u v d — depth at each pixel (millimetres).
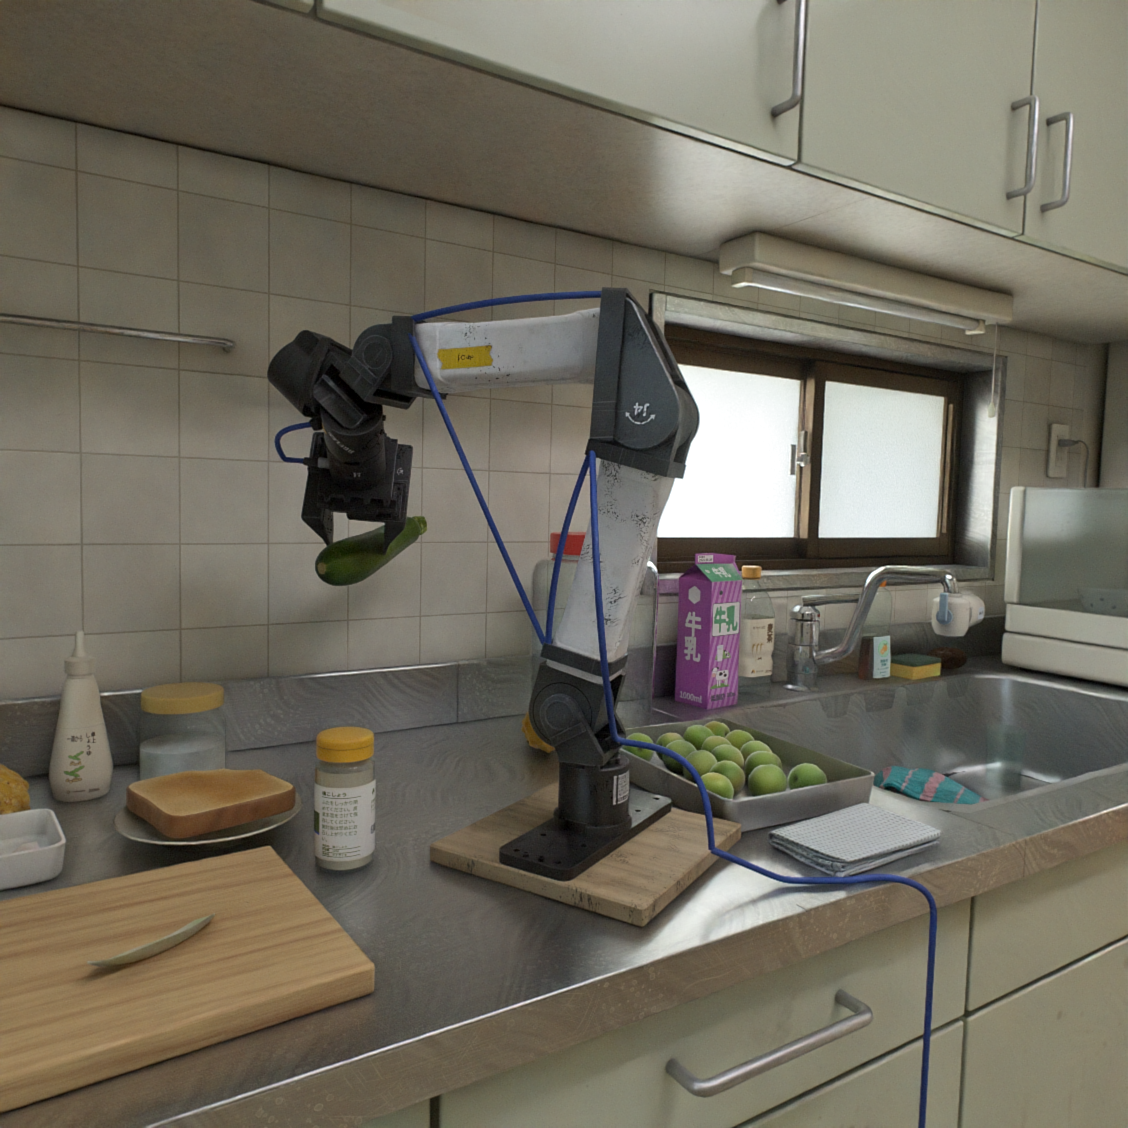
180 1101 445
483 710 1221
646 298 1335
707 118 912
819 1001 712
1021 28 1189
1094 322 1770
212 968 533
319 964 540
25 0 693
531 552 1259
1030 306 1645
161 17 713
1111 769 1060
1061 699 1562
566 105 854
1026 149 1216
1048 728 1579
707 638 1310
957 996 818
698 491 1571
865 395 1749
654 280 1340
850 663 1629
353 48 755
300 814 845
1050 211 1257
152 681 1003
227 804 746
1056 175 1258
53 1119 430
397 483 924
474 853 725
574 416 1281
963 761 1630
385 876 713
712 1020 648
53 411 931
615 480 720
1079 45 1265
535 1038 542
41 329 920
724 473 1601
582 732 725
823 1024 717
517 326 746
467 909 659
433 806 876
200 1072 467
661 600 1394
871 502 1782
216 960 542
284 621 1078
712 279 1401
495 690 1229
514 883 696
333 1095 474
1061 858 865
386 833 803
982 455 1865
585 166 1009
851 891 702
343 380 820
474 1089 542
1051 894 895
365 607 1132
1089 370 2035
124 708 977
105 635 973
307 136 944
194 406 1005
